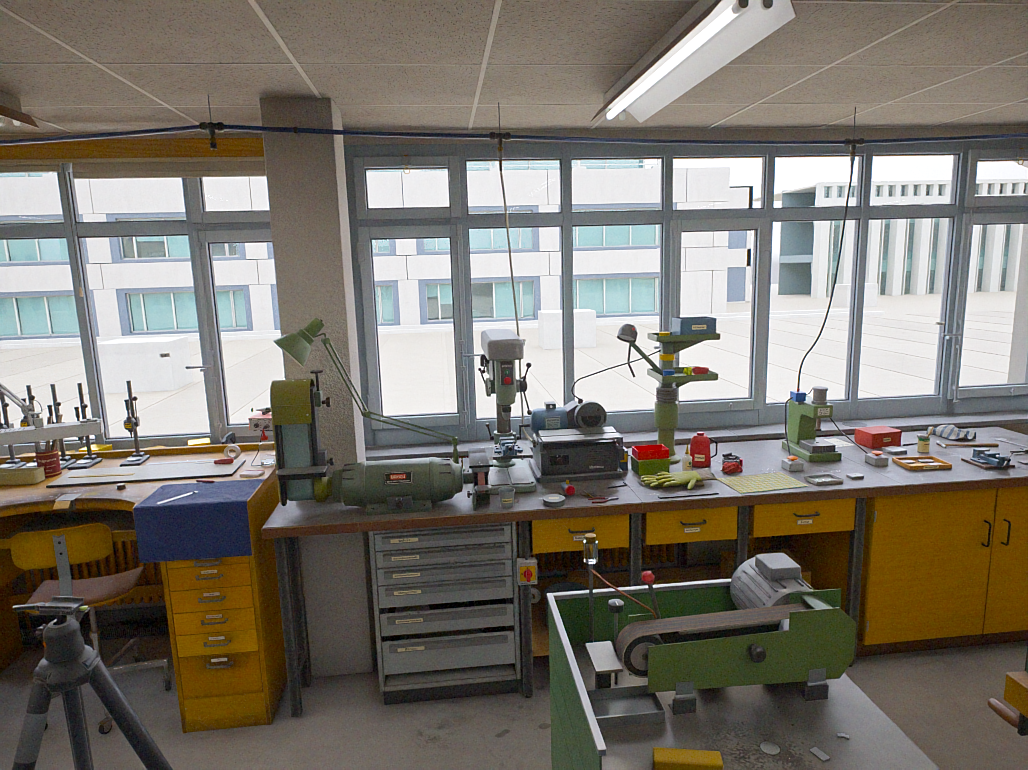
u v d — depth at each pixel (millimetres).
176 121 3034
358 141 3387
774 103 3019
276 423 2646
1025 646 3199
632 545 2850
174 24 1855
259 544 2751
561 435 3072
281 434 2677
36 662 3303
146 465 3086
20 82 2361
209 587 2669
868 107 3159
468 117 3126
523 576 2768
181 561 2638
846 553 3173
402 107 2893
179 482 2860
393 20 1878
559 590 3200
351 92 2622
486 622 2847
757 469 3167
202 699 2749
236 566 2666
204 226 3373
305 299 2816
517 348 2858
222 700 2759
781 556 1543
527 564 2763
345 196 2973
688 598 1622
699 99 2902
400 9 1801
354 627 3093
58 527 2850
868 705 1364
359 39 2023
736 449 3508
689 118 3300
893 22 2004
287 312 2817
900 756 1224
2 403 3105
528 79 2510
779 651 1360
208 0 1698
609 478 3084
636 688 1412
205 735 2747
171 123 3071
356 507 2816
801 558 3584
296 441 2685
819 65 2430
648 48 2184
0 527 2736
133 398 3129
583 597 1584
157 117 2947
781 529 2892
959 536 3020
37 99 2592
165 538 2587
